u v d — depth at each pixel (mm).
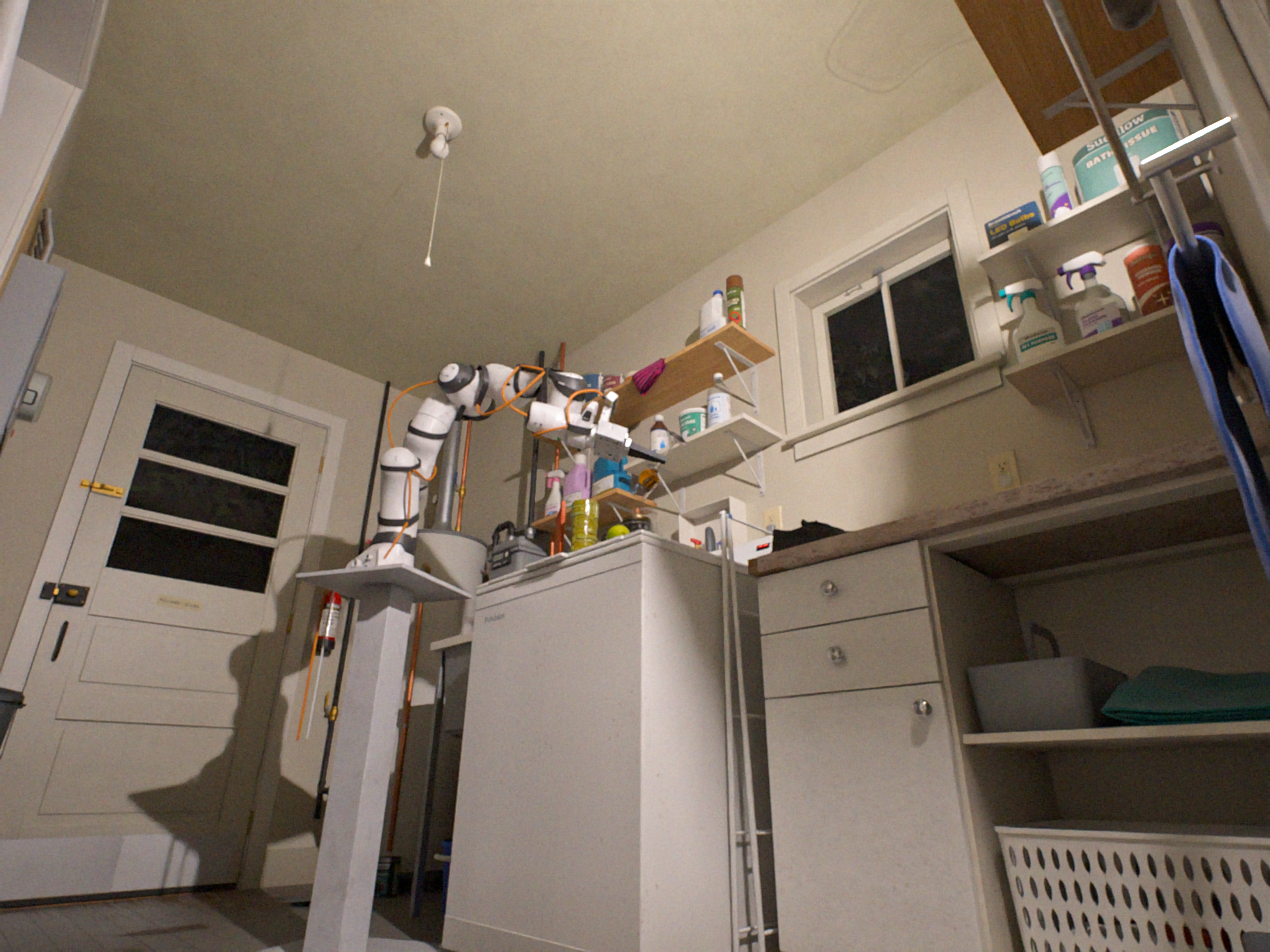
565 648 1640
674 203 2619
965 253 2045
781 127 2314
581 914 1375
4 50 703
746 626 1729
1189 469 1080
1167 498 1147
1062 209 1713
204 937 1900
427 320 3290
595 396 2950
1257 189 754
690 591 1614
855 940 1254
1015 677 1242
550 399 1939
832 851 1330
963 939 1132
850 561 1472
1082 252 1770
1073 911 1082
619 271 2968
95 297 2956
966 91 2190
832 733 1396
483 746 1772
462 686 2340
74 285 2914
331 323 3317
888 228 2275
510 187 2554
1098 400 1689
